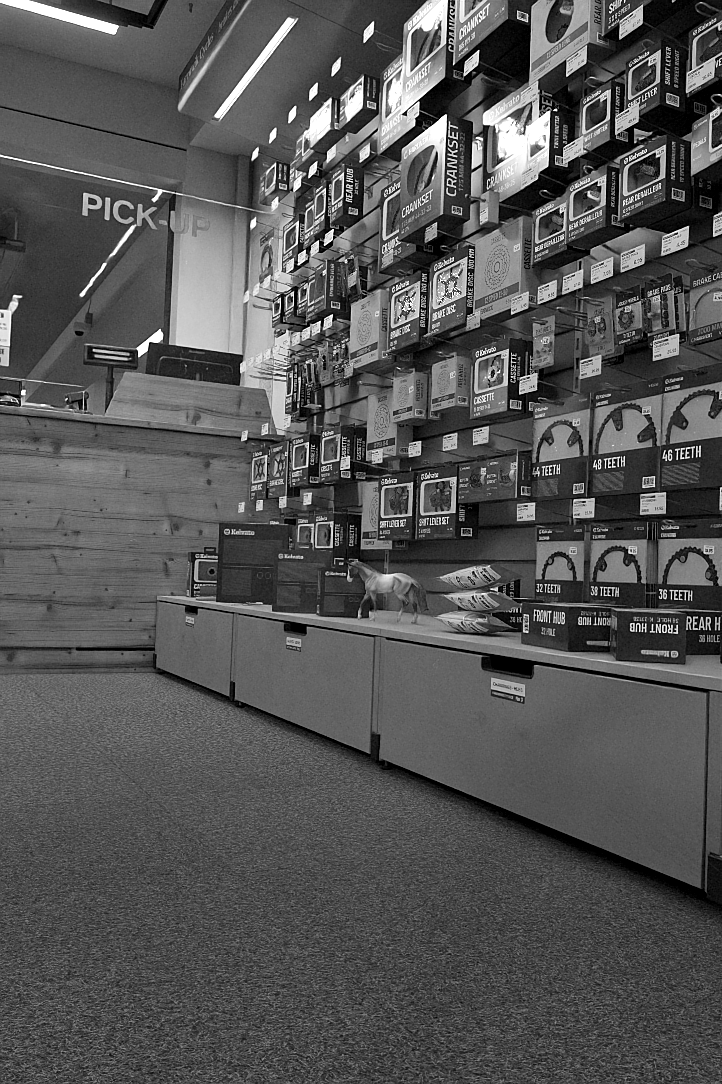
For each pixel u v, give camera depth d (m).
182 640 3.611
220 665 3.196
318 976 1.053
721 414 1.839
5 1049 0.870
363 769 2.177
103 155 4.685
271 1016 0.954
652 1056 0.903
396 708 2.102
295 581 2.837
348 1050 0.892
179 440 4.039
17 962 1.059
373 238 3.549
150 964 1.067
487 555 2.776
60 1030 0.909
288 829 1.647
